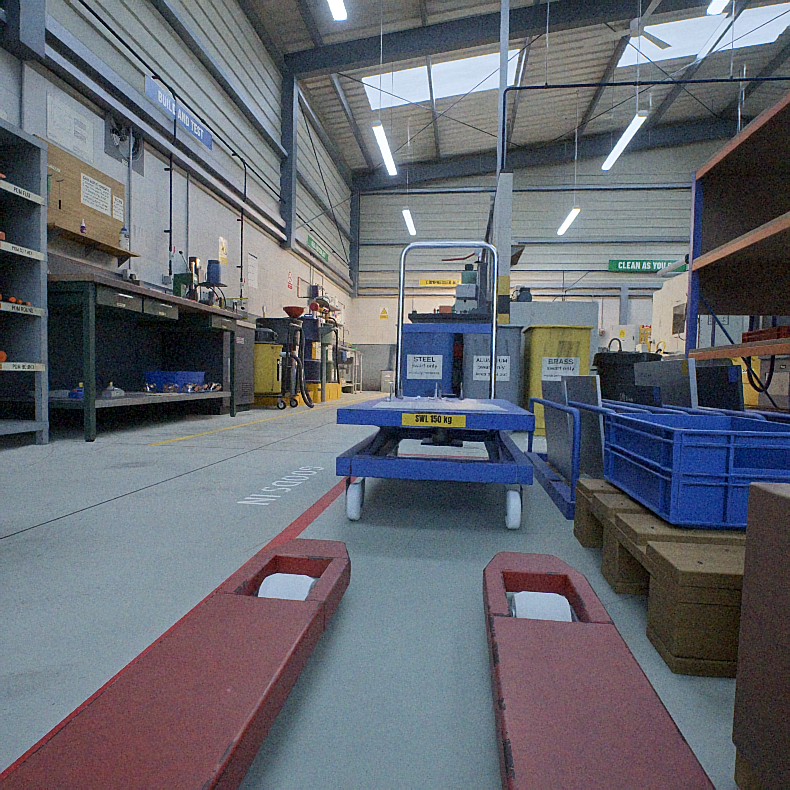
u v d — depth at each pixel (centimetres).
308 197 856.8
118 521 127.1
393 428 176.2
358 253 1181.1
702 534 80.2
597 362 350.3
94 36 353.6
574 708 45.8
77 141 338.1
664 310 797.3
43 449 236.5
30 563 98.0
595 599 69.0
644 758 39.7
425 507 147.9
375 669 65.6
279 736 52.9
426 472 125.0
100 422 363.2
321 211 933.9
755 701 44.0
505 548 113.7
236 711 44.5
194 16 479.1
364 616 80.1
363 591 89.4
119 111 367.1
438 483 181.6
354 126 945.2
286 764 49.1
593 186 1113.7
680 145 1097.6
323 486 172.6
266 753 50.4
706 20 761.7
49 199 311.4
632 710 45.6
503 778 40.4
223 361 443.6
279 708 50.3
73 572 94.3
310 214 870.9
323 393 664.0
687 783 37.2
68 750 39.1
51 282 263.9
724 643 64.8
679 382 163.0
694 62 831.3
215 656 53.1
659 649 70.1
